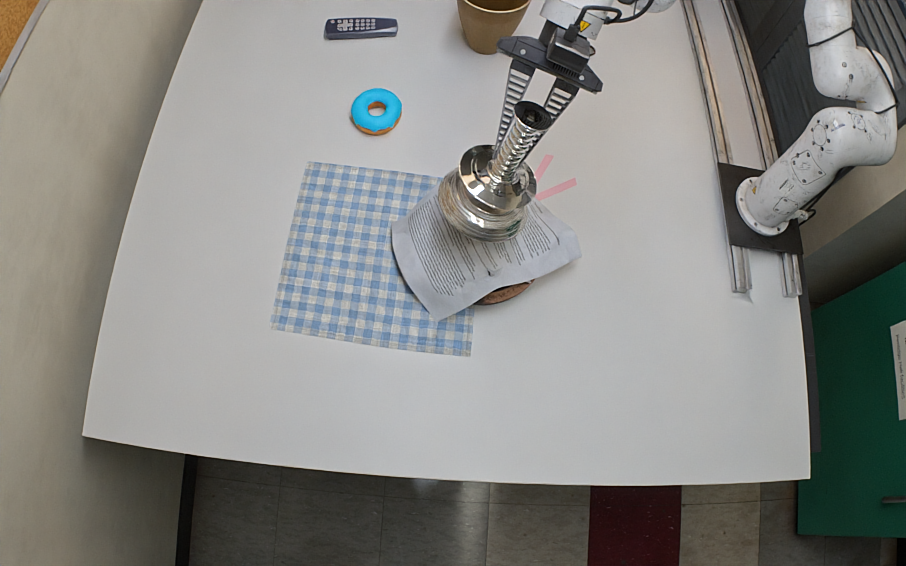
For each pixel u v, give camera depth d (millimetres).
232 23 1103
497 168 726
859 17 1191
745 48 1152
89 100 862
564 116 1074
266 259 942
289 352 896
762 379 935
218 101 1037
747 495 1625
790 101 1587
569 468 869
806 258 1507
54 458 832
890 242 1333
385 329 918
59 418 854
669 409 908
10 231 694
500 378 907
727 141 1054
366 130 1015
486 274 868
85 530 920
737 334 959
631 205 1023
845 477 1361
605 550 1555
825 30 693
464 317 933
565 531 1567
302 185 988
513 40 638
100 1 819
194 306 908
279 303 919
